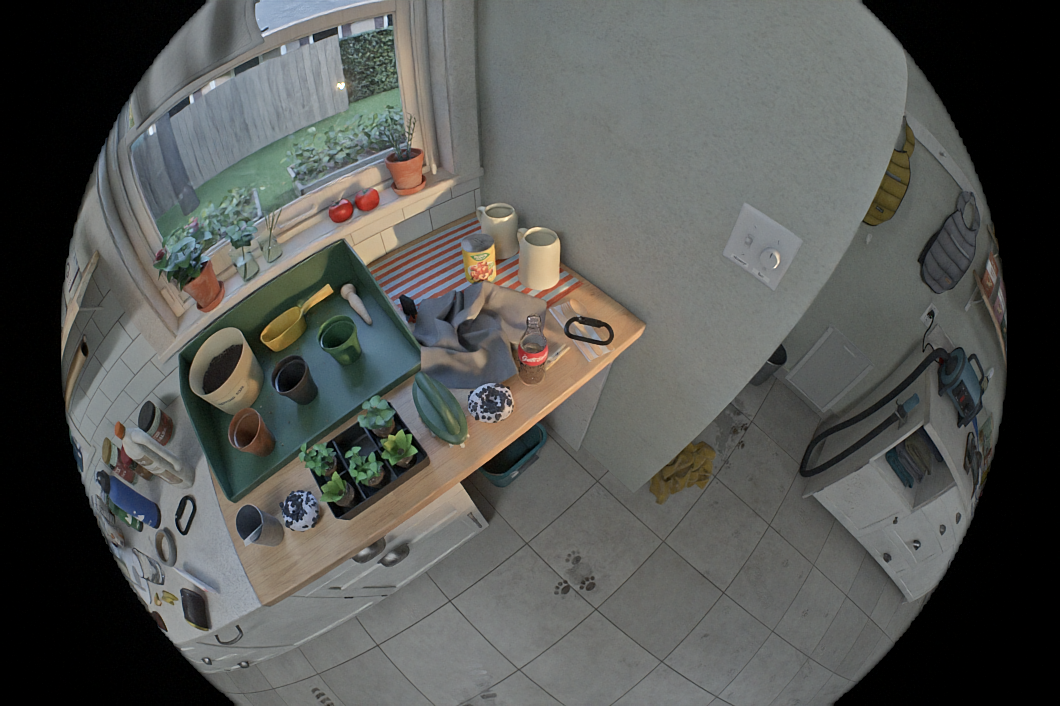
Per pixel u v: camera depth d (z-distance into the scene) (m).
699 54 0.365
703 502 1.363
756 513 1.306
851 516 1.049
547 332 0.768
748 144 0.409
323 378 0.671
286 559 0.436
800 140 0.337
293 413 0.614
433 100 0.777
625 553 1.242
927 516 0.597
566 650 0.983
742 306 0.585
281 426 0.593
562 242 0.900
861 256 1.048
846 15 0.124
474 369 0.700
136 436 0.318
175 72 0.080
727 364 0.685
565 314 0.793
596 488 1.423
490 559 1.224
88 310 0.250
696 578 1.148
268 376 0.663
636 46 0.429
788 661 0.766
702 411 0.822
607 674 0.903
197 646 0.256
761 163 0.411
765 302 0.539
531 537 1.289
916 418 0.699
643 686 0.847
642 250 0.711
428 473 0.571
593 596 1.131
